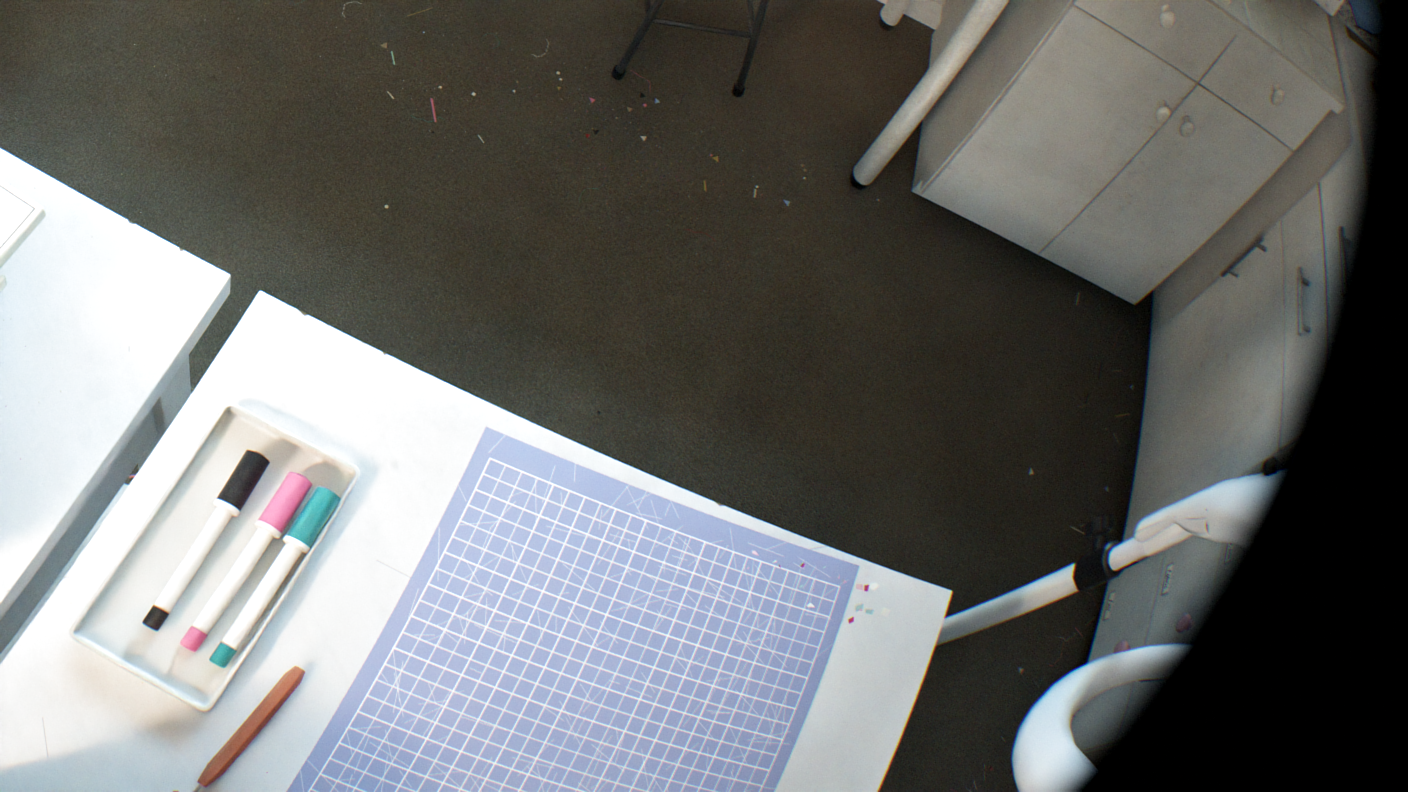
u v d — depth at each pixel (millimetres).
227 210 1840
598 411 1584
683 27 1893
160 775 546
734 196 1830
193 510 666
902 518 1390
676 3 2126
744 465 1498
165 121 1955
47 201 823
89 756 553
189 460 679
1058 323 1581
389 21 2100
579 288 1729
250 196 1857
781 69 2014
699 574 616
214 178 1880
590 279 1739
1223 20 1063
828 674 549
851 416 1529
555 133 1931
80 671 593
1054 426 1441
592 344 1661
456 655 595
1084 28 1285
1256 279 1115
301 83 2008
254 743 561
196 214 1835
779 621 583
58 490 677
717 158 1884
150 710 576
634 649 586
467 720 564
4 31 2085
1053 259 1590
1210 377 1151
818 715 528
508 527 653
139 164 1898
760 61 2028
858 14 2105
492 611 614
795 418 1541
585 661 584
